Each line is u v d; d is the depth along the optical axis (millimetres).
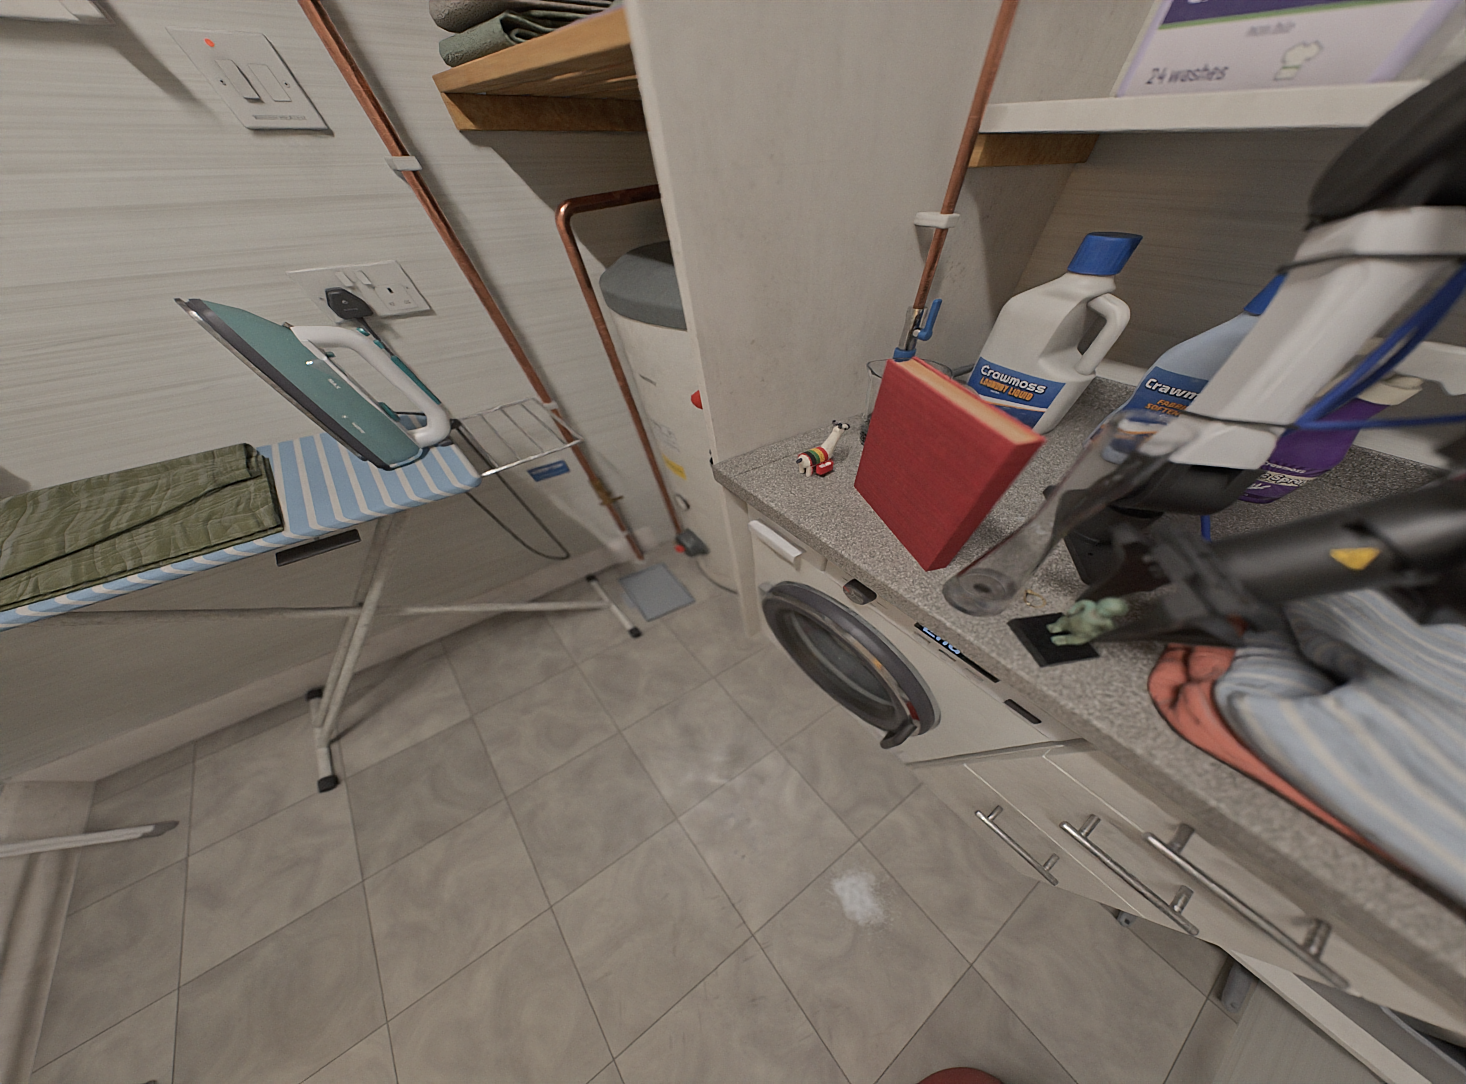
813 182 380
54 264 503
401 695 1182
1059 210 590
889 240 475
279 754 1069
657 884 878
